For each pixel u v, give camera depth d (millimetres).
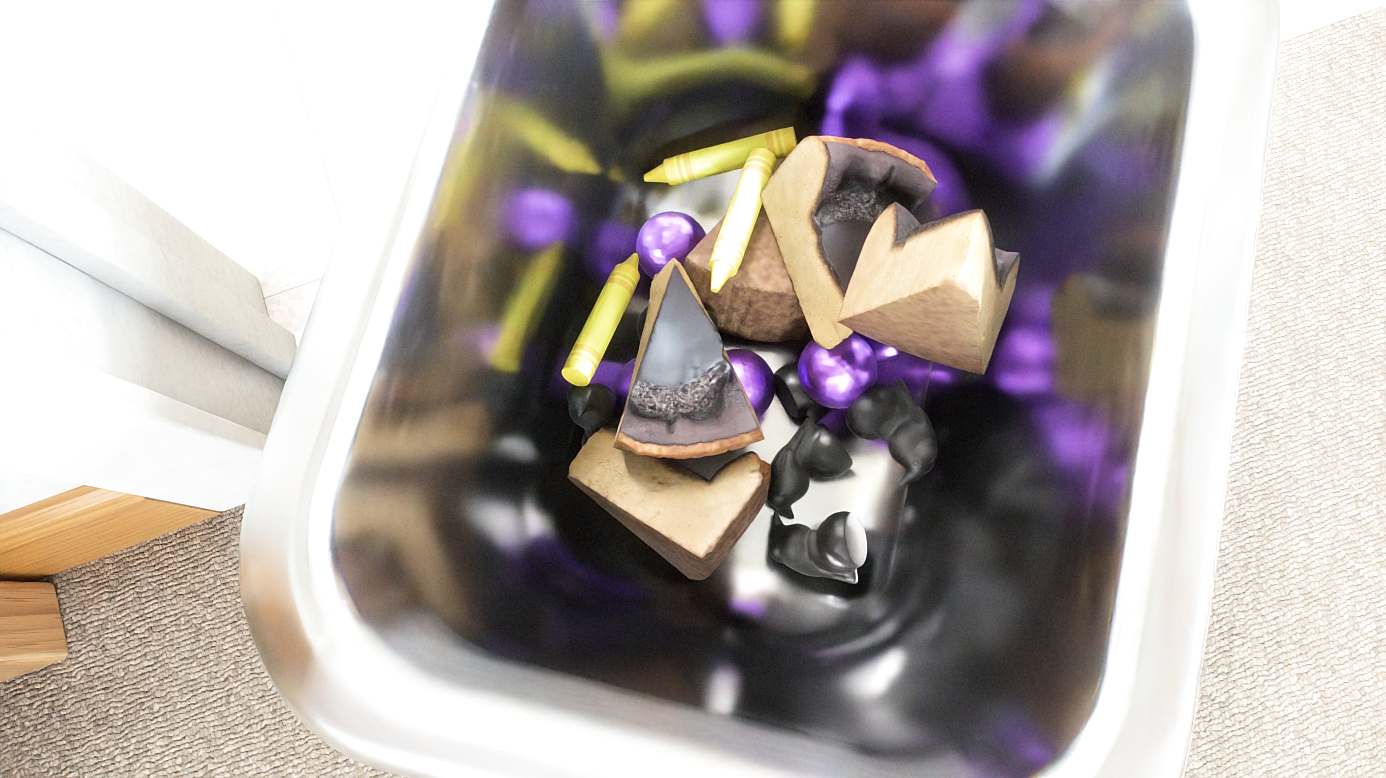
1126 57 398
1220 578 516
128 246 383
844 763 327
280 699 504
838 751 339
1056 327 411
